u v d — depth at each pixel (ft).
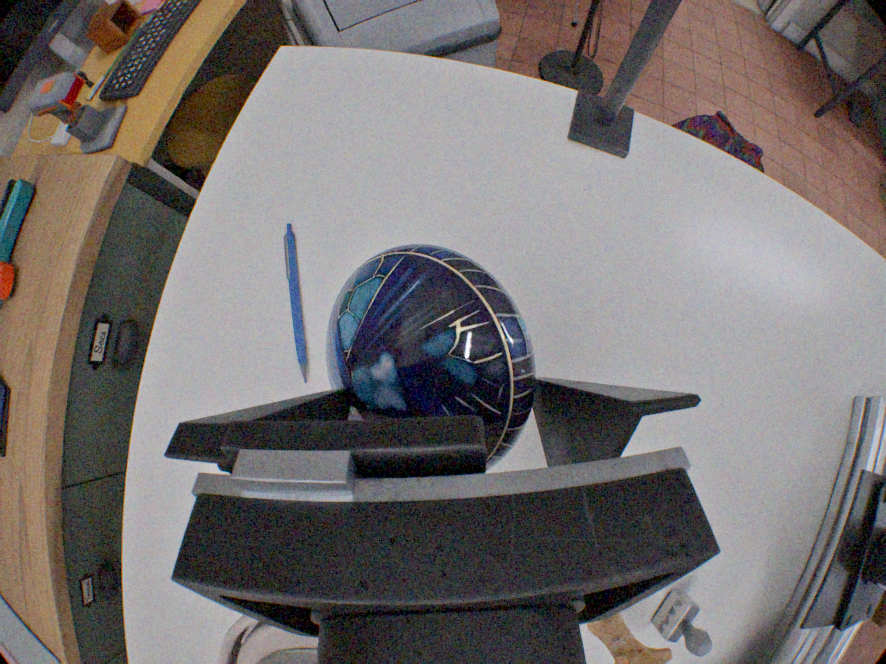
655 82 3.926
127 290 1.377
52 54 1.621
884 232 3.510
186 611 0.956
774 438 0.897
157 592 0.968
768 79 3.849
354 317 0.538
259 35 2.352
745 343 0.931
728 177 0.976
